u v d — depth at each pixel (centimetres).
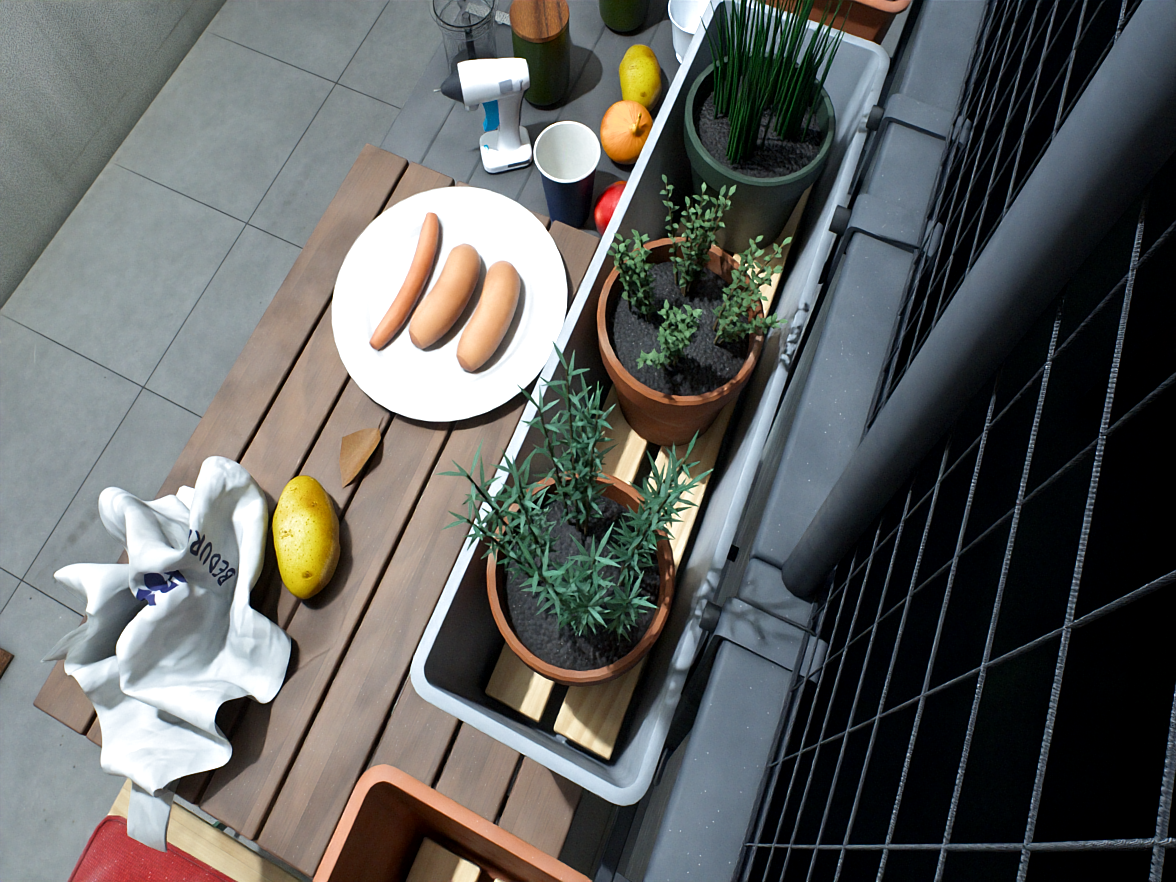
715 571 56.5
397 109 201.0
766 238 77.1
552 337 91.8
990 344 25.9
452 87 110.7
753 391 71.4
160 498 87.9
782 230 79.2
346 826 51.1
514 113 116.7
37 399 174.5
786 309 70.6
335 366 93.1
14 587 159.9
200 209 191.5
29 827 144.3
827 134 69.9
